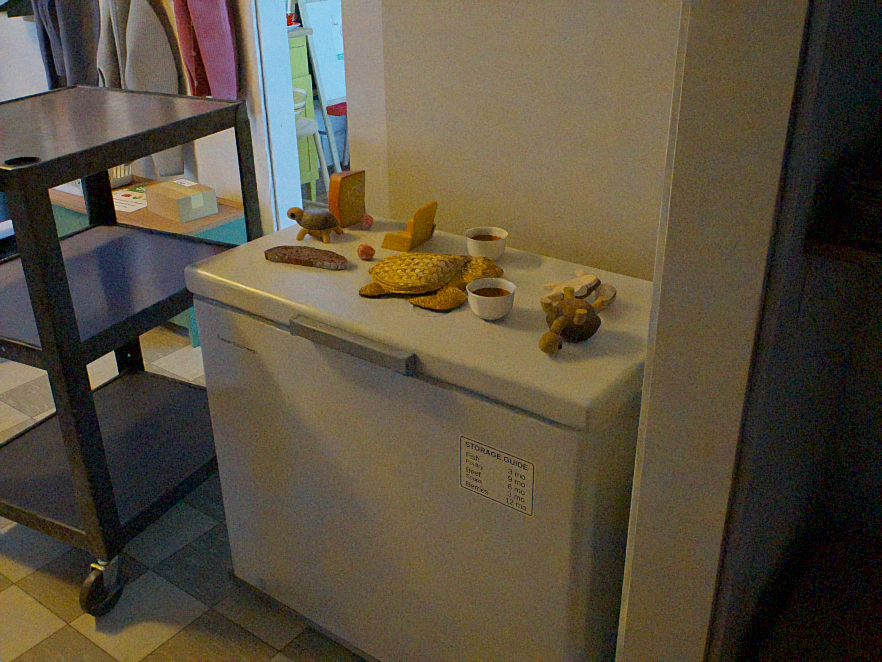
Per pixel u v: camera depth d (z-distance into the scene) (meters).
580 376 1.367
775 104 0.934
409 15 1.914
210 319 1.810
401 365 1.473
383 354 1.490
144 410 2.546
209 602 2.127
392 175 2.109
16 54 4.012
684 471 1.172
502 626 1.609
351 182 1.961
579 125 1.766
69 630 2.052
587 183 1.803
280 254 1.807
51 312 1.761
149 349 3.317
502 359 1.420
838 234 1.106
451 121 1.949
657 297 1.120
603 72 1.694
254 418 1.845
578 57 1.714
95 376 3.136
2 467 2.300
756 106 0.946
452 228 2.058
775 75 0.923
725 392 1.093
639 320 1.541
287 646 1.999
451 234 1.940
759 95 0.940
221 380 1.867
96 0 3.519
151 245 2.389
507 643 1.618
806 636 1.420
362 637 1.902
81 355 1.849
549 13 1.717
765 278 1.015
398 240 1.842
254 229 2.282
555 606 1.506
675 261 1.069
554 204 1.868
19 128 1.958
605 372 1.377
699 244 1.043
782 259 1.006
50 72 3.666
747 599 1.426
